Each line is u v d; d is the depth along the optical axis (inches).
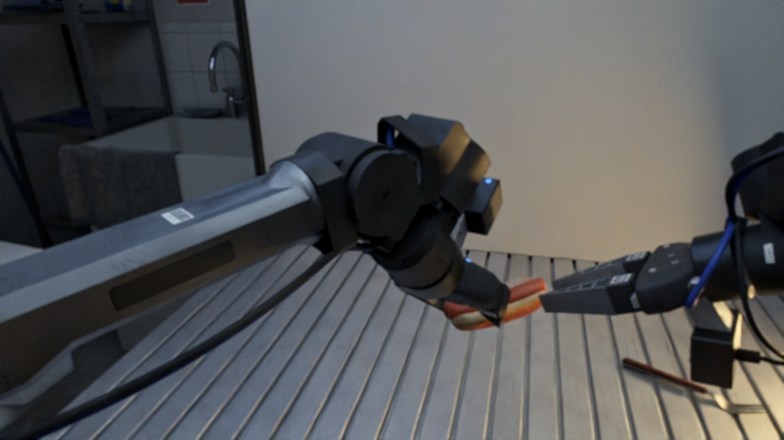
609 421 28.85
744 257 16.31
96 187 65.98
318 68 45.75
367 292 42.11
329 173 12.11
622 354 34.22
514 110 42.99
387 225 13.28
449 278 16.97
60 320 8.79
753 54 37.36
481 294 17.97
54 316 8.71
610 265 20.78
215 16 79.02
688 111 39.82
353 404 30.44
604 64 40.00
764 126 38.94
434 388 31.57
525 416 29.95
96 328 9.25
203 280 10.49
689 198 42.25
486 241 48.14
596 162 42.97
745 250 16.33
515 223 46.76
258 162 50.04
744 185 16.97
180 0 79.41
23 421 57.13
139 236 10.02
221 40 80.21
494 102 43.14
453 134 14.91
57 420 8.69
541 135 43.23
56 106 93.07
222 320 38.78
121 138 73.71
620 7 38.28
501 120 43.56
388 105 45.47
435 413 29.66
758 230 16.43
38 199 102.92
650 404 29.99
